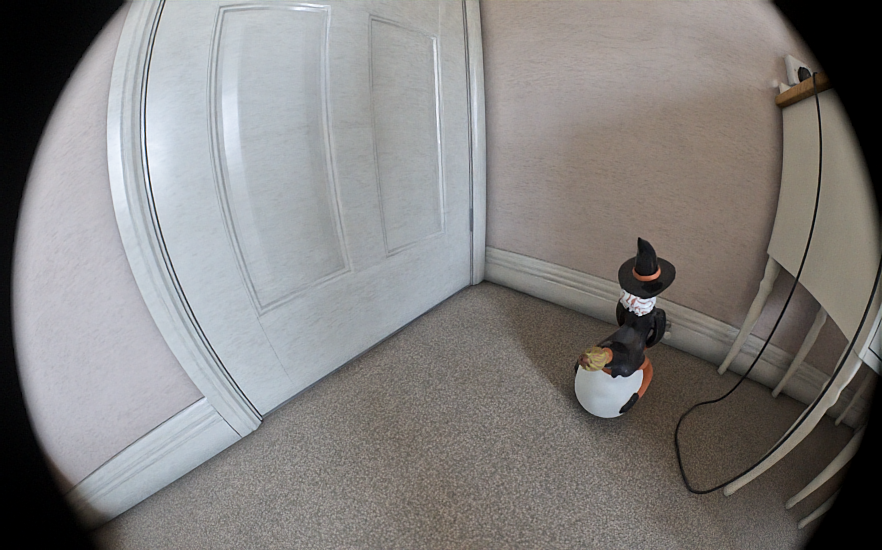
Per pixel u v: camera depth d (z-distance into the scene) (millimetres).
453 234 735
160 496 148
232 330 332
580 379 409
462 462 361
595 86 413
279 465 323
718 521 122
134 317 172
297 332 443
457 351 605
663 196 437
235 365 345
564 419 415
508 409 451
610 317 654
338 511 271
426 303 739
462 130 614
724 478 185
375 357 592
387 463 358
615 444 345
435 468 352
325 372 523
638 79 331
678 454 276
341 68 312
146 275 177
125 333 157
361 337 583
